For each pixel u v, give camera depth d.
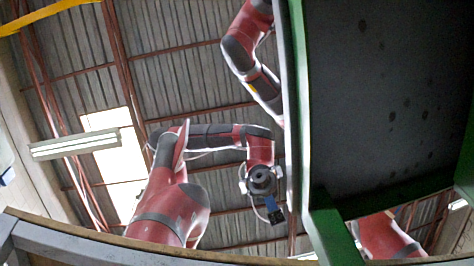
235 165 4.817
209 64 4.165
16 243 0.321
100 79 4.280
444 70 0.340
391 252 0.630
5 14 3.751
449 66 0.337
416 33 0.320
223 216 5.428
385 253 0.645
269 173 0.576
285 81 0.365
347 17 0.319
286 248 5.819
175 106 4.475
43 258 0.375
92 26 3.926
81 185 4.812
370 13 0.314
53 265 0.381
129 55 4.093
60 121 4.408
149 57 4.144
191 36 3.978
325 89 0.361
